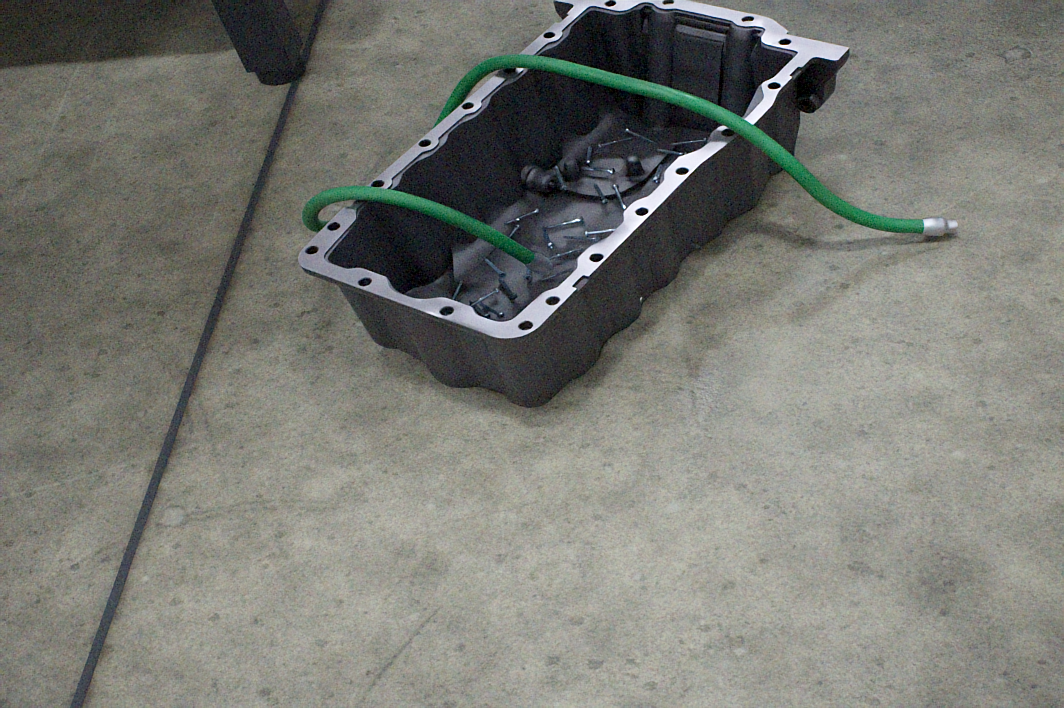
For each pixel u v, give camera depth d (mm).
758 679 907
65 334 1246
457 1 1507
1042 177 1177
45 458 1146
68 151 1437
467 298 1185
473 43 1449
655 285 1146
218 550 1052
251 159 1376
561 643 949
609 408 1083
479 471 1062
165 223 1330
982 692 875
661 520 1004
